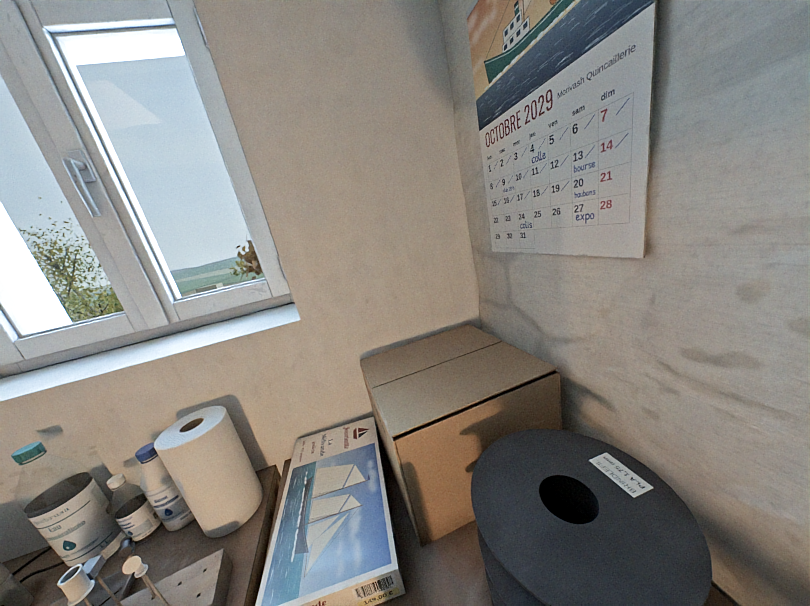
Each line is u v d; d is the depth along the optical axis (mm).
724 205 242
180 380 597
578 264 403
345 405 709
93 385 559
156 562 519
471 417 418
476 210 624
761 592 295
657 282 312
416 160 612
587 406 465
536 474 317
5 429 539
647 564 225
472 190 620
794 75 193
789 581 269
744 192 229
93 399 564
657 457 372
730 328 260
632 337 359
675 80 255
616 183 317
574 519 323
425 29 557
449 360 552
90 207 615
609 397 416
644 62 264
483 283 694
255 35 494
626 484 286
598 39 296
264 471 681
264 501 597
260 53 502
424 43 563
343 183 586
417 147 606
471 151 576
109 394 569
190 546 535
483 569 403
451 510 448
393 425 403
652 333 330
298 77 524
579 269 404
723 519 309
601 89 306
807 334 217
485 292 697
